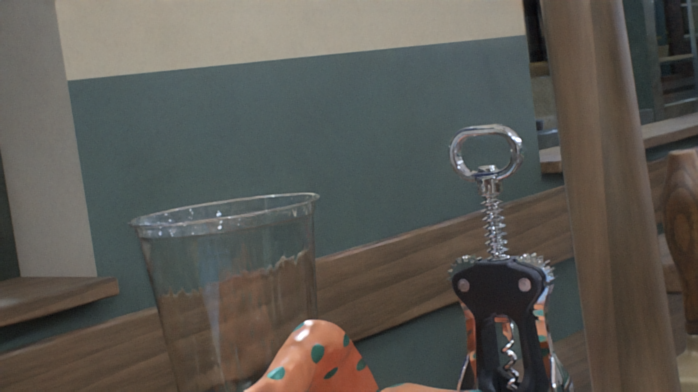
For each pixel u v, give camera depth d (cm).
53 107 140.3
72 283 136.2
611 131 43.5
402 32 186.4
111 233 141.8
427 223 189.3
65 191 141.3
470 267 63.3
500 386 64.8
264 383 56.0
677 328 213.6
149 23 147.6
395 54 184.8
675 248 57.5
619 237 43.4
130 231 144.0
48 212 144.1
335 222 172.5
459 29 198.2
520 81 211.9
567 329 220.7
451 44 196.3
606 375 43.9
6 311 125.9
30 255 147.9
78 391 134.4
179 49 151.1
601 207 43.6
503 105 207.4
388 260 177.6
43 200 144.4
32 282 141.8
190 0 152.9
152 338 142.8
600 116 43.5
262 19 162.8
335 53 174.1
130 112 144.7
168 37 149.8
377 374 178.3
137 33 146.1
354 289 171.4
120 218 142.9
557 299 218.4
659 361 43.5
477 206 200.1
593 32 43.5
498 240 62.8
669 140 247.1
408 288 181.0
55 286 135.5
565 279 220.9
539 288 61.4
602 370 44.1
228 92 157.4
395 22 185.2
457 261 64.4
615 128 43.6
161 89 148.6
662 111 287.7
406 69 186.8
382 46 182.5
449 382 192.1
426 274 184.6
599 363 44.2
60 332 135.8
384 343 179.9
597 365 44.3
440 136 192.9
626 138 43.6
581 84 43.7
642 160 44.2
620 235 43.4
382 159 181.3
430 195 190.2
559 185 220.6
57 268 144.7
